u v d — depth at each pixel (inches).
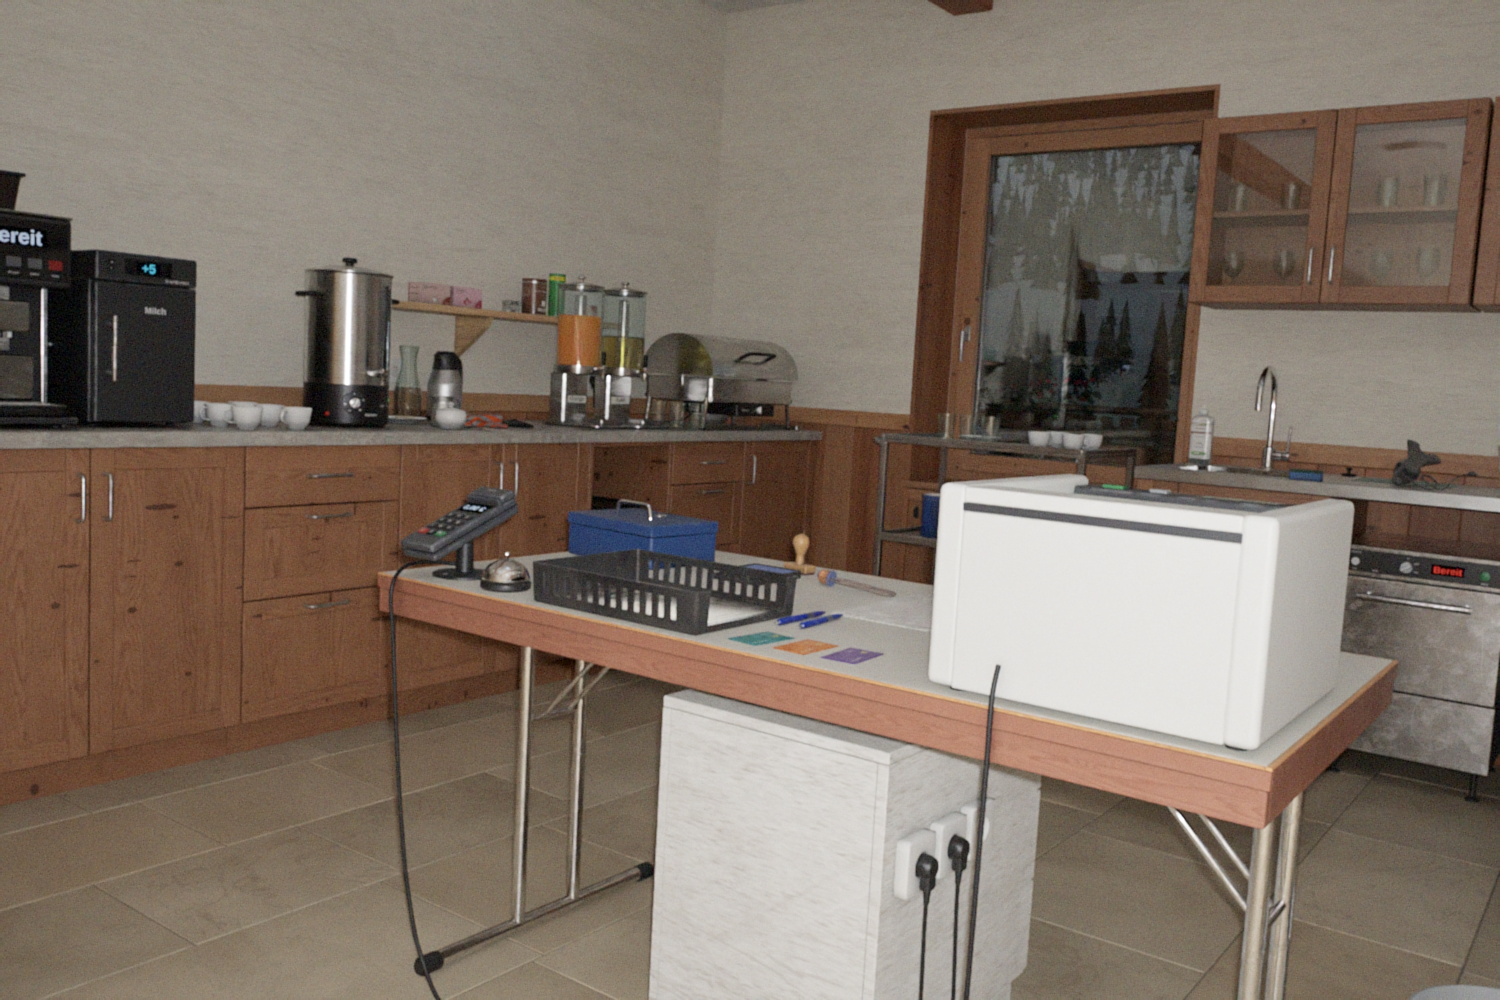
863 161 210.90
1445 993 69.14
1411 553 142.57
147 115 144.19
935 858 70.73
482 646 158.51
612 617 73.73
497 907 100.28
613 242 208.60
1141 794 54.16
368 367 145.50
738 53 225.53
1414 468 145.60
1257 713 51.63
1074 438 170.91
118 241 142.96
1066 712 57.87
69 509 115.56
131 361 123.12
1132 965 96.38
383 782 128.28
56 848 106.98
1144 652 54.26
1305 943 102.13
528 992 86.95
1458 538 160.61
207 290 152.15
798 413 220.59
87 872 102.50
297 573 135.97
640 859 111.84
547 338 198.63
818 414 218.07
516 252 191.59
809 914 72.09
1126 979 94.00
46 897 97.59
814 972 72.05
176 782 124.83
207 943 91.45
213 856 107.17
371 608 144.33
